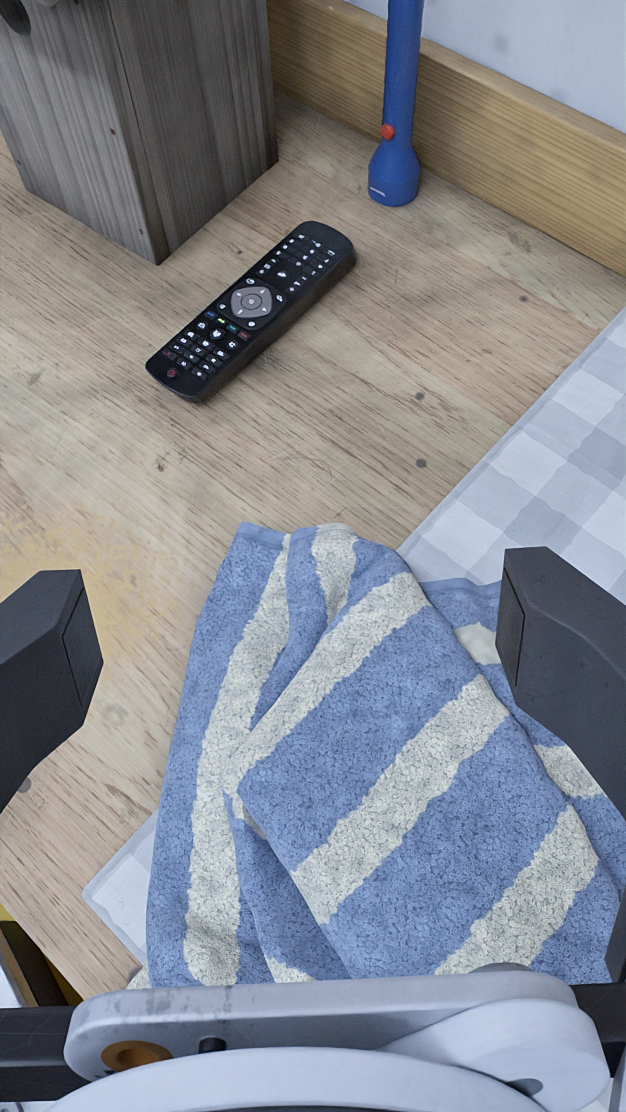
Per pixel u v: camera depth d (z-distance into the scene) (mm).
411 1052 69
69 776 422
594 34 487
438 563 470
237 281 550
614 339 543
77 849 405
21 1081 86
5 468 511
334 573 443
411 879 339
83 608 157
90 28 428
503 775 350
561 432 509
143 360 548
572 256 580
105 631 458
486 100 541
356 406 525
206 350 522
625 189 517
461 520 483
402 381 533
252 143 596
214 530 486
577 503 486
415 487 496
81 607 156
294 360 544
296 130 653
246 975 343
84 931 388
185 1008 69
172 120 516
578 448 504
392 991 70
